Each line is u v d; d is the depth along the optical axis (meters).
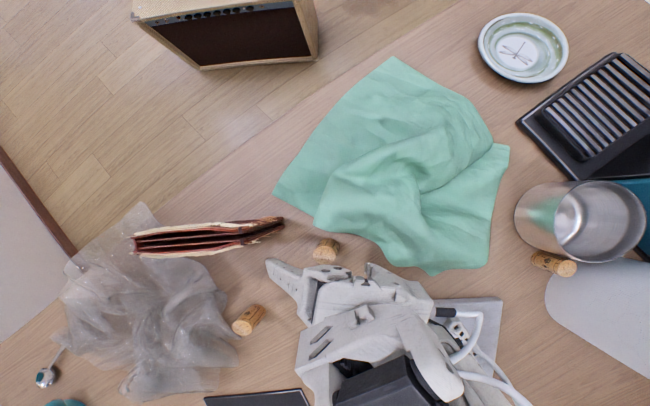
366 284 0.168
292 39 1.044
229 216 0.343
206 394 0.354
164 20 0.860
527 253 0.302
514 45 0.290
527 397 0.302
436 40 0.309
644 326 0.185
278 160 0.335
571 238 0.282
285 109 1.246
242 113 1.269
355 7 1.197
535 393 0.301
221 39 1.021
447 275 0.314
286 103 1.245
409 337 0.115
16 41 1.439
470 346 0.162
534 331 0.301
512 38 0.290
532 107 0.298
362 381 0.107
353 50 1.204
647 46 0.279
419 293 0.177
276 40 1.049
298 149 0.332
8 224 1.184
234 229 0.223
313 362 0.130
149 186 1.332
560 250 0.229
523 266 0.303
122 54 1.347
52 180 1.414
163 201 1.324
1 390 0.401
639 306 0.194
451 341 0.199
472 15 0.303
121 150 1.350
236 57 1.187
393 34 1.180
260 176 0.338
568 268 0.251
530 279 0.302
